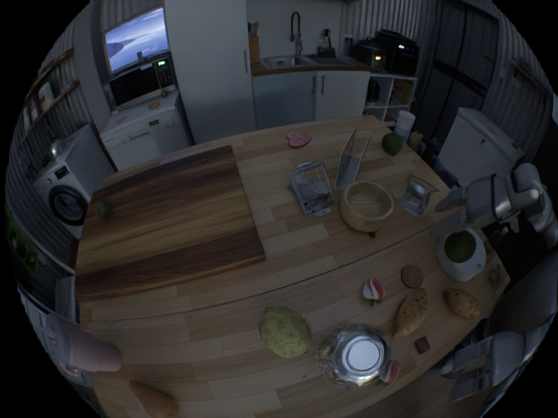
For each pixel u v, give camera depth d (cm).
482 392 52.0
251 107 148.7
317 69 137.6
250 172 58.7
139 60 104.4
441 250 39.9
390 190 54.8
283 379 27.4
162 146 127.0
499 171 108.3
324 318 34.7
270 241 45.1
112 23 75.2
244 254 39.8
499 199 20.8
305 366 28.9
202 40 97.9
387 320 33.6
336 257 42.7
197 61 107.7
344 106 173.8
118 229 42.2
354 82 156.9
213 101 134.2
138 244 40.0
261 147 66.2
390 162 62.5
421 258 41.6
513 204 18.7
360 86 161.4
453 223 28.9
